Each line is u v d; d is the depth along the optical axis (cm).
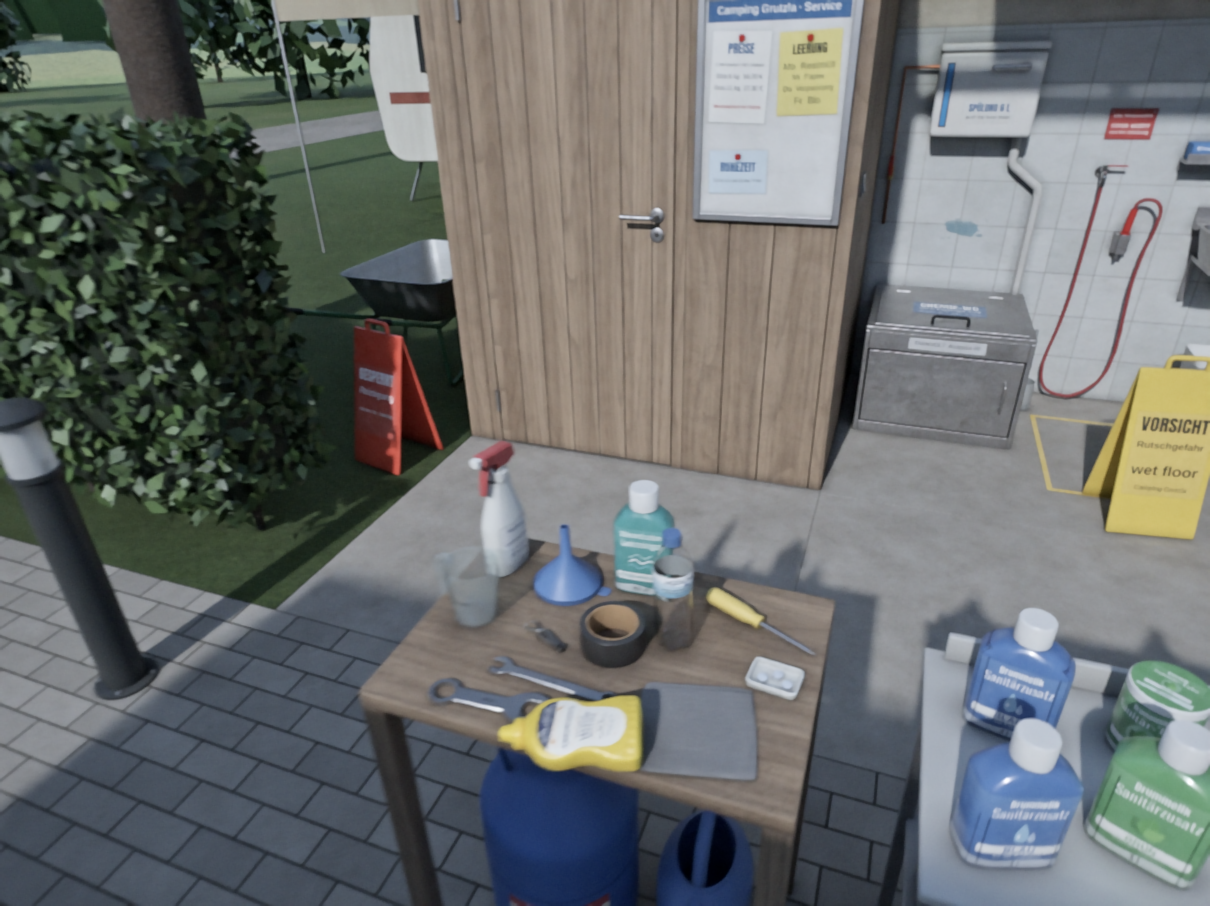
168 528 299.7
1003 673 106.9
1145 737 92.1
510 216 302.7
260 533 294.6
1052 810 88.6
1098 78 317.9
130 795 192.5
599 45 261.5
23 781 197.2
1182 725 87.8
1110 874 93.3
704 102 256.6
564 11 260.5
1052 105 327.6
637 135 270.7
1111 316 355.9
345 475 332.2
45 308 257.1
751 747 103.6
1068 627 234.7
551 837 132.7
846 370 367.1
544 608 130.9
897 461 327.4
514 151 289.8
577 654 120.9
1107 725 111.4
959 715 115.4
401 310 398.4
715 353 297.9
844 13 231.0
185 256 230.4
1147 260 340.8
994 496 300.8
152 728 211.3
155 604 258.7
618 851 138.5
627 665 118.3
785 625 125.3
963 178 352.0
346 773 196.2
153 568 276.8
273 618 250.4
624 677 116.3
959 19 326.3
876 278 385.8
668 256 286.9
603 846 134.6
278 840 180.2
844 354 328.7
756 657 119.1
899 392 339.2
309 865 174.5
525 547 141.3
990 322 326.2
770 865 99.5
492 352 335.6
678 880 140.3
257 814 186.5
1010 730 110.1
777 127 252.1
